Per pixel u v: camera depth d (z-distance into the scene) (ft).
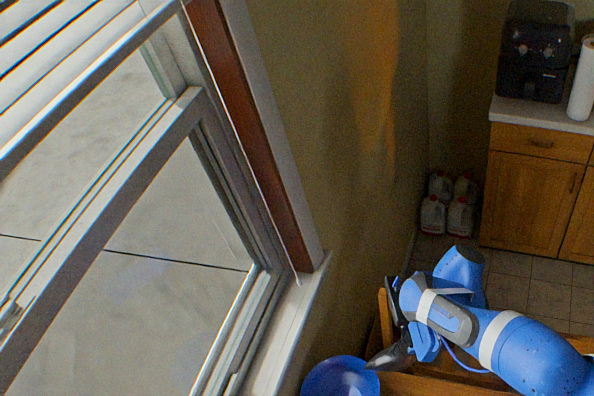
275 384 3.465
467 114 7.379
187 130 2.341
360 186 4.804
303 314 3.779
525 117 5.508
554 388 2.017
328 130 3.689
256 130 2.689
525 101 5.685
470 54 6.458
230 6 2.103
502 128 5.778
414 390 4.261
